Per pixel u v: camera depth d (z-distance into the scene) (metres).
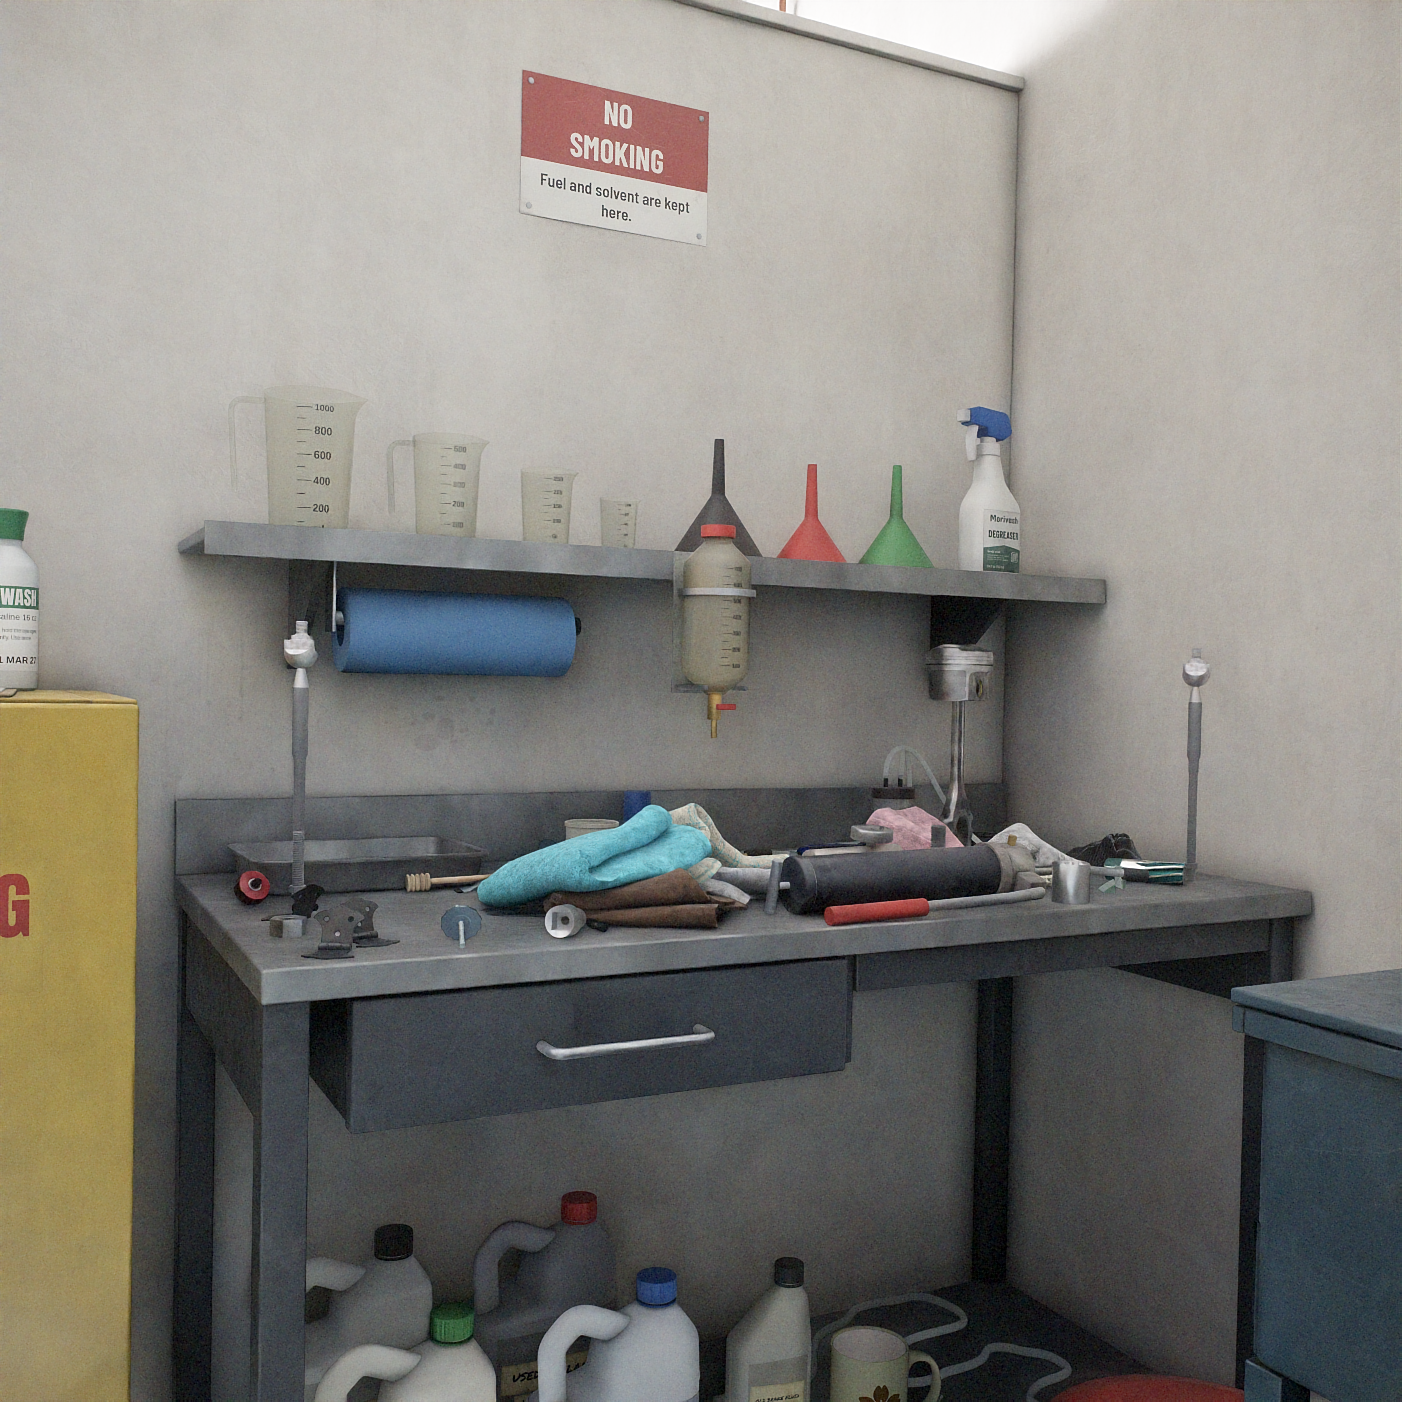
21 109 1.597
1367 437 1.678
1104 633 2.067
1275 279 1.800
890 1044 2.180
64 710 1.177
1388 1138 0.997
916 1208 2.211
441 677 1.838
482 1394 1.421
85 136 1.628
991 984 2.212
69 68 1.618
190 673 1.695
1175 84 1.954
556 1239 1.745
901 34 2.542
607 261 1.931
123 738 1.199
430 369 1.821
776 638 2.069
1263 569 1.812
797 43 2.060
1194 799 1.811
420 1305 1.626
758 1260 2.081
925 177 2.170
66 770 1.179
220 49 1.693
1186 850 1.923
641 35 1.945
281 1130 1.189
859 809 2.124
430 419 1.823
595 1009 1.304
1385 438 1.656
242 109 1.706
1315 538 1.742
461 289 1.837
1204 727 1.897
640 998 1.324
